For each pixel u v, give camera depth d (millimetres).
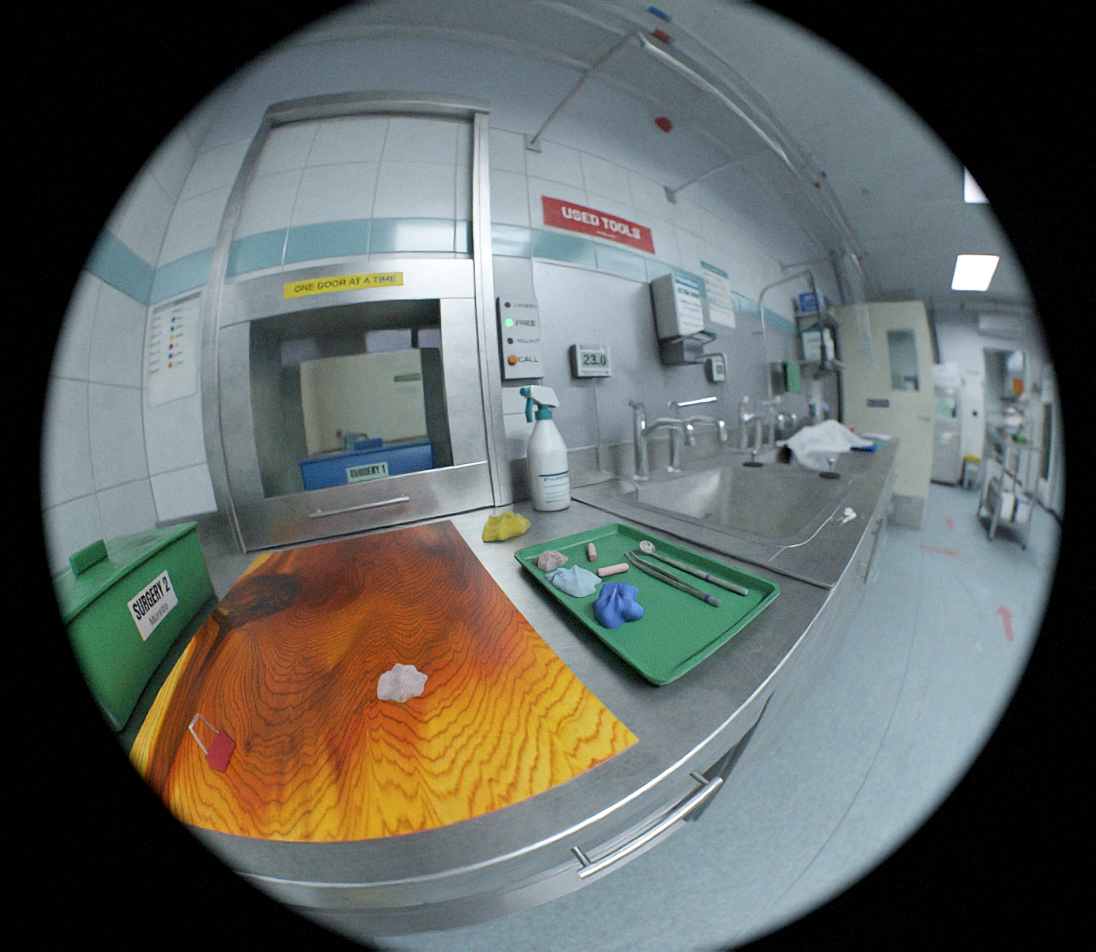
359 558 449
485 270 617
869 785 299
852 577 526
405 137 470
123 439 232
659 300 868
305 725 139
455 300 608
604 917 218
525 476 752
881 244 1447
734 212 1122
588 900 279
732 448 1073
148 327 263
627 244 827
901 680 595
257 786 72
